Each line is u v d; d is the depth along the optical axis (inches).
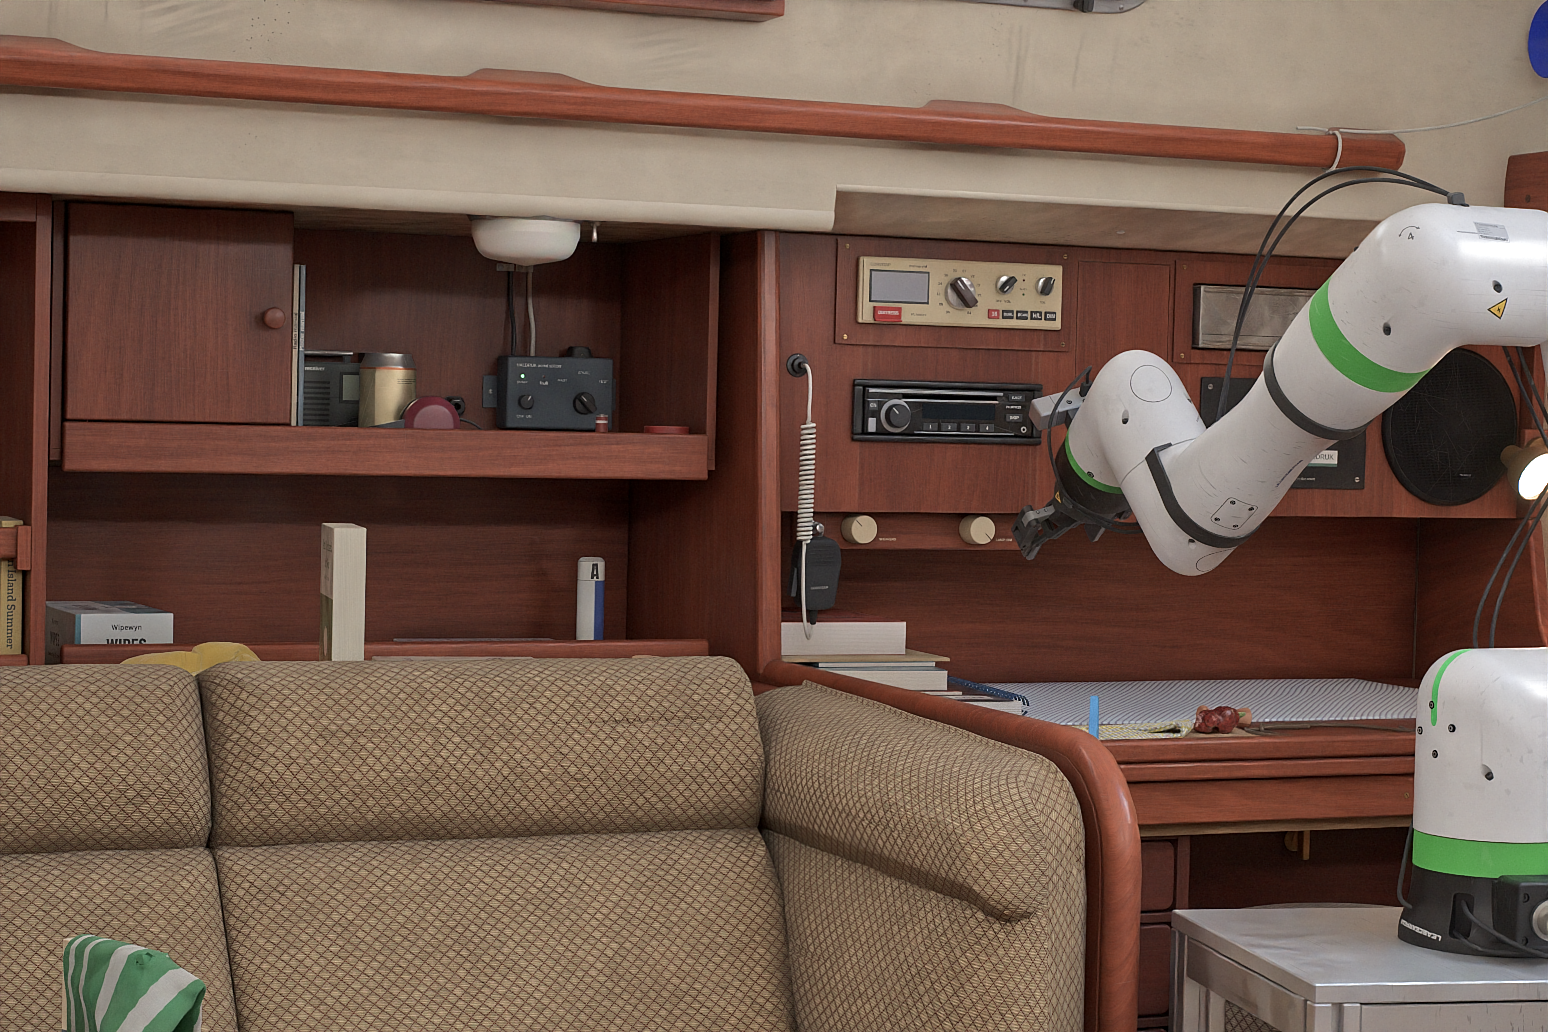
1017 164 129.37
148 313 125.39
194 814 109.15
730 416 136.30
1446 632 157.50
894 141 126.91
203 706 112.21
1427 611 159.67
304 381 138.27
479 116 119.79
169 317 125.74
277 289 127.47
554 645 133.54
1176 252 142.01
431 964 108.59
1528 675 97.64
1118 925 102.71
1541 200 136.52
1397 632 160.72
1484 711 97.01
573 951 110.89
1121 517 127.27
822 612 143.75
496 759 113.46
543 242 122.34
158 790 108.36
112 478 138.84
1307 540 158.27
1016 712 134.20
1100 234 137.32
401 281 142.58
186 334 126.05
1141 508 115.57
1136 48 130.18
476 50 119.08
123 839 108.37
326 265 141.13
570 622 147.86
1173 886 121.15
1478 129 137.87
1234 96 132.60
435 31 118.27
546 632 147.40
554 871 113.29
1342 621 159.34
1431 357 103.33
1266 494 111.50
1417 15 135.15
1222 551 114.71
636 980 110.90
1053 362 139.71
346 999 106.60
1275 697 147.03
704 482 139.31
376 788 111.54
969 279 137.12
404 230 140.76
